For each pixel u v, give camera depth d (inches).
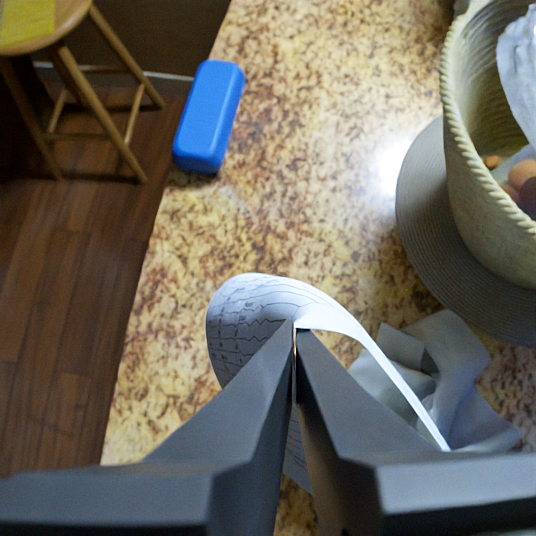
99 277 53.20
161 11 47.32
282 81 24.21
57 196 54.19
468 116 21.90
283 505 19.28
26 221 52.54
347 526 2.76
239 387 3.40
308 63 24.83
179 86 59.48
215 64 21.82
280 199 22.56
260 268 21.54
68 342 50.61
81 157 56.07
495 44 19.67
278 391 3.59
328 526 3.43
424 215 23.84
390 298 22.52
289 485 19.53
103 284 53.12
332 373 3.77
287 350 4.06
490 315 23.26
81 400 49.48
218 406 3.13
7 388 47.64
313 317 4.70
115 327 52.31
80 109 57.54
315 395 3.43
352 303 22.07
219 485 2.00
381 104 25.12
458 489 2.02
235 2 24.92
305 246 22.25
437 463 2.13
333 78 24.91
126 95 59.48
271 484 3.53
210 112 21.13
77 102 56.30
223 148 21.52
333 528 3.23
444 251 23.58
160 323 19.96
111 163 56.80
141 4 46.14
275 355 3.95
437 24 27.50
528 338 23.40
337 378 3.71
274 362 3.83
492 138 25.04
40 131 46.48
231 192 22.11
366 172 23.89
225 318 9.32
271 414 3.33
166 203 21.29
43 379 48.94
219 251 21.31
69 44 51.36
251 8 25.03
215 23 49.37
